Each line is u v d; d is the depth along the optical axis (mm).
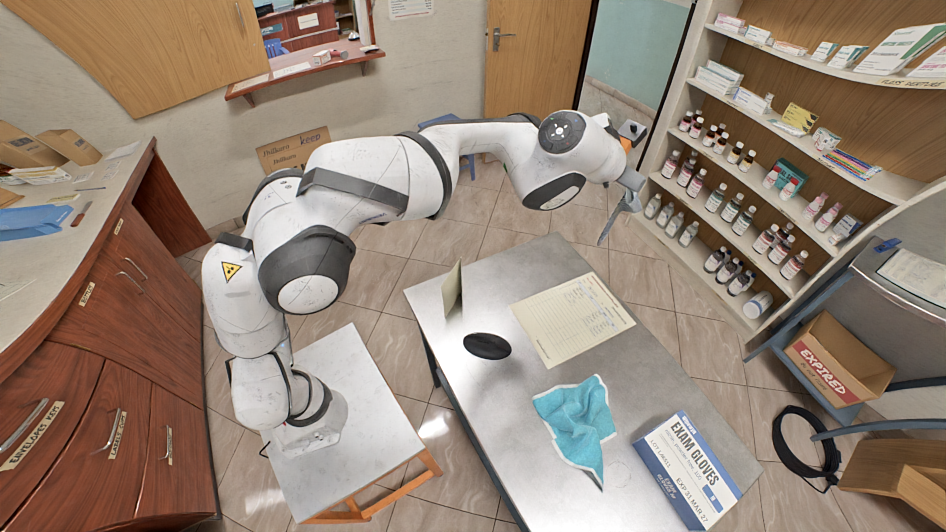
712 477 571
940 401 1124
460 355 828
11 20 1050
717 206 1652
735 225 1582
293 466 726
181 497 862
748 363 1602
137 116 1312
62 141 1151
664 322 1777
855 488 1102
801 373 1327
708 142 1538
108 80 1177
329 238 350
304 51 1819
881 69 833
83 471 656
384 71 1978
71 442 655
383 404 850
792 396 1458
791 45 1001
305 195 360
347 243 369
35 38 1079
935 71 781
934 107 900
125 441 760
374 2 1586
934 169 932
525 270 1010
